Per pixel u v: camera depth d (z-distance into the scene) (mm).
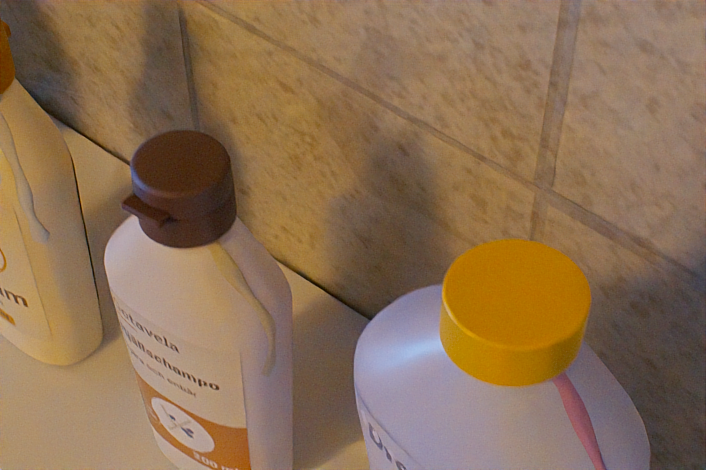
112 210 626
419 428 373
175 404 495
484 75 444
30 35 629
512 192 474
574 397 355
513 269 350
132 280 448
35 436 555
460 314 341
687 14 373
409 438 378
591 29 400
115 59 592
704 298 445
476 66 443
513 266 350
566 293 345
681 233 432
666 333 470
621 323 483
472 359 345
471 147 473
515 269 350
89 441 554
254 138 561
